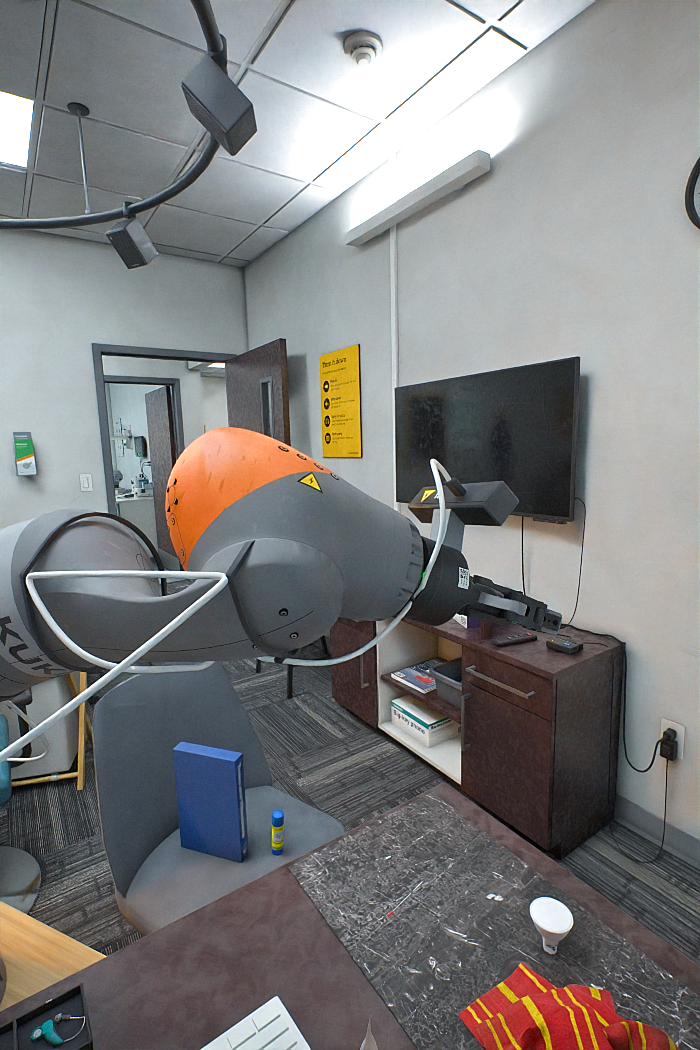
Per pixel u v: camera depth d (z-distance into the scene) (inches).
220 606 13.12
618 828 73.18
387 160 99.65
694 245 59.17
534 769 66.17
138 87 77.99
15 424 129.36
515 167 77.02
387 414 107.99
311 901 28.88
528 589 83.35
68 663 16.20
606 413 69.71
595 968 24.71
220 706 55.40
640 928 26.76
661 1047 20.45
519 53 73.26
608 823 74.11
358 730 100.30
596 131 66.79
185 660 14.80
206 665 14.84
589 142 67.67
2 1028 22.50
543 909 25.70
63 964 33.75
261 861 45.45
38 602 14.23
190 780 45.67
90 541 15.68
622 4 62.64
